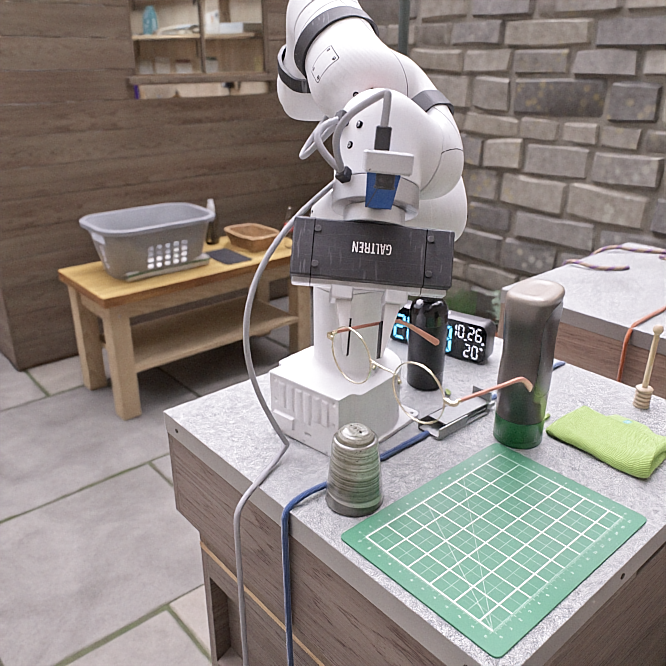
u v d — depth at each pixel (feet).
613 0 7.624
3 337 9.332
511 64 8.891
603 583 1.806
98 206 9.243
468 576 1.817
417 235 1.844
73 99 8.597
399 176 1.714
